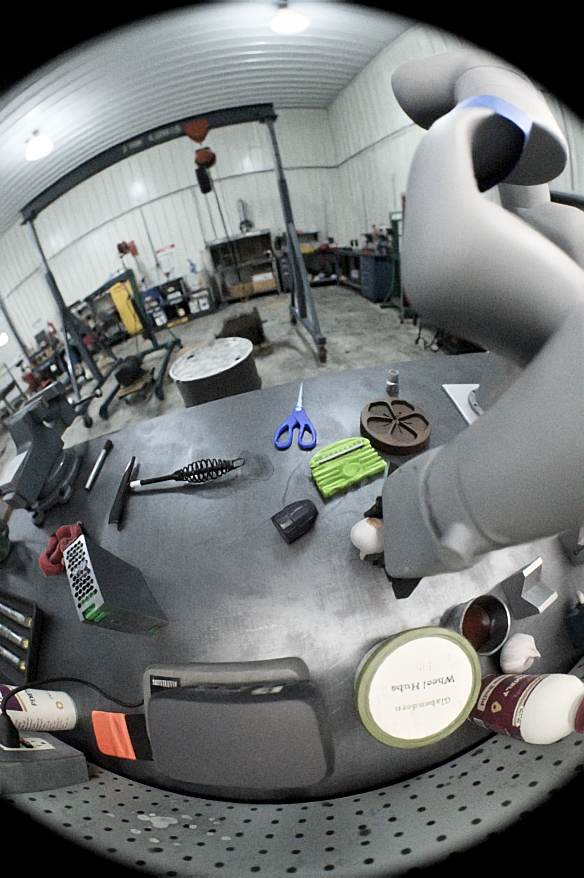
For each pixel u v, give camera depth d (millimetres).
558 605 138
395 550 181
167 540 343
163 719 89
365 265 3447
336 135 2519
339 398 511
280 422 488
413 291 88
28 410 397
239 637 235
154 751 68
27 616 220
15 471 341
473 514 89
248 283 4913
